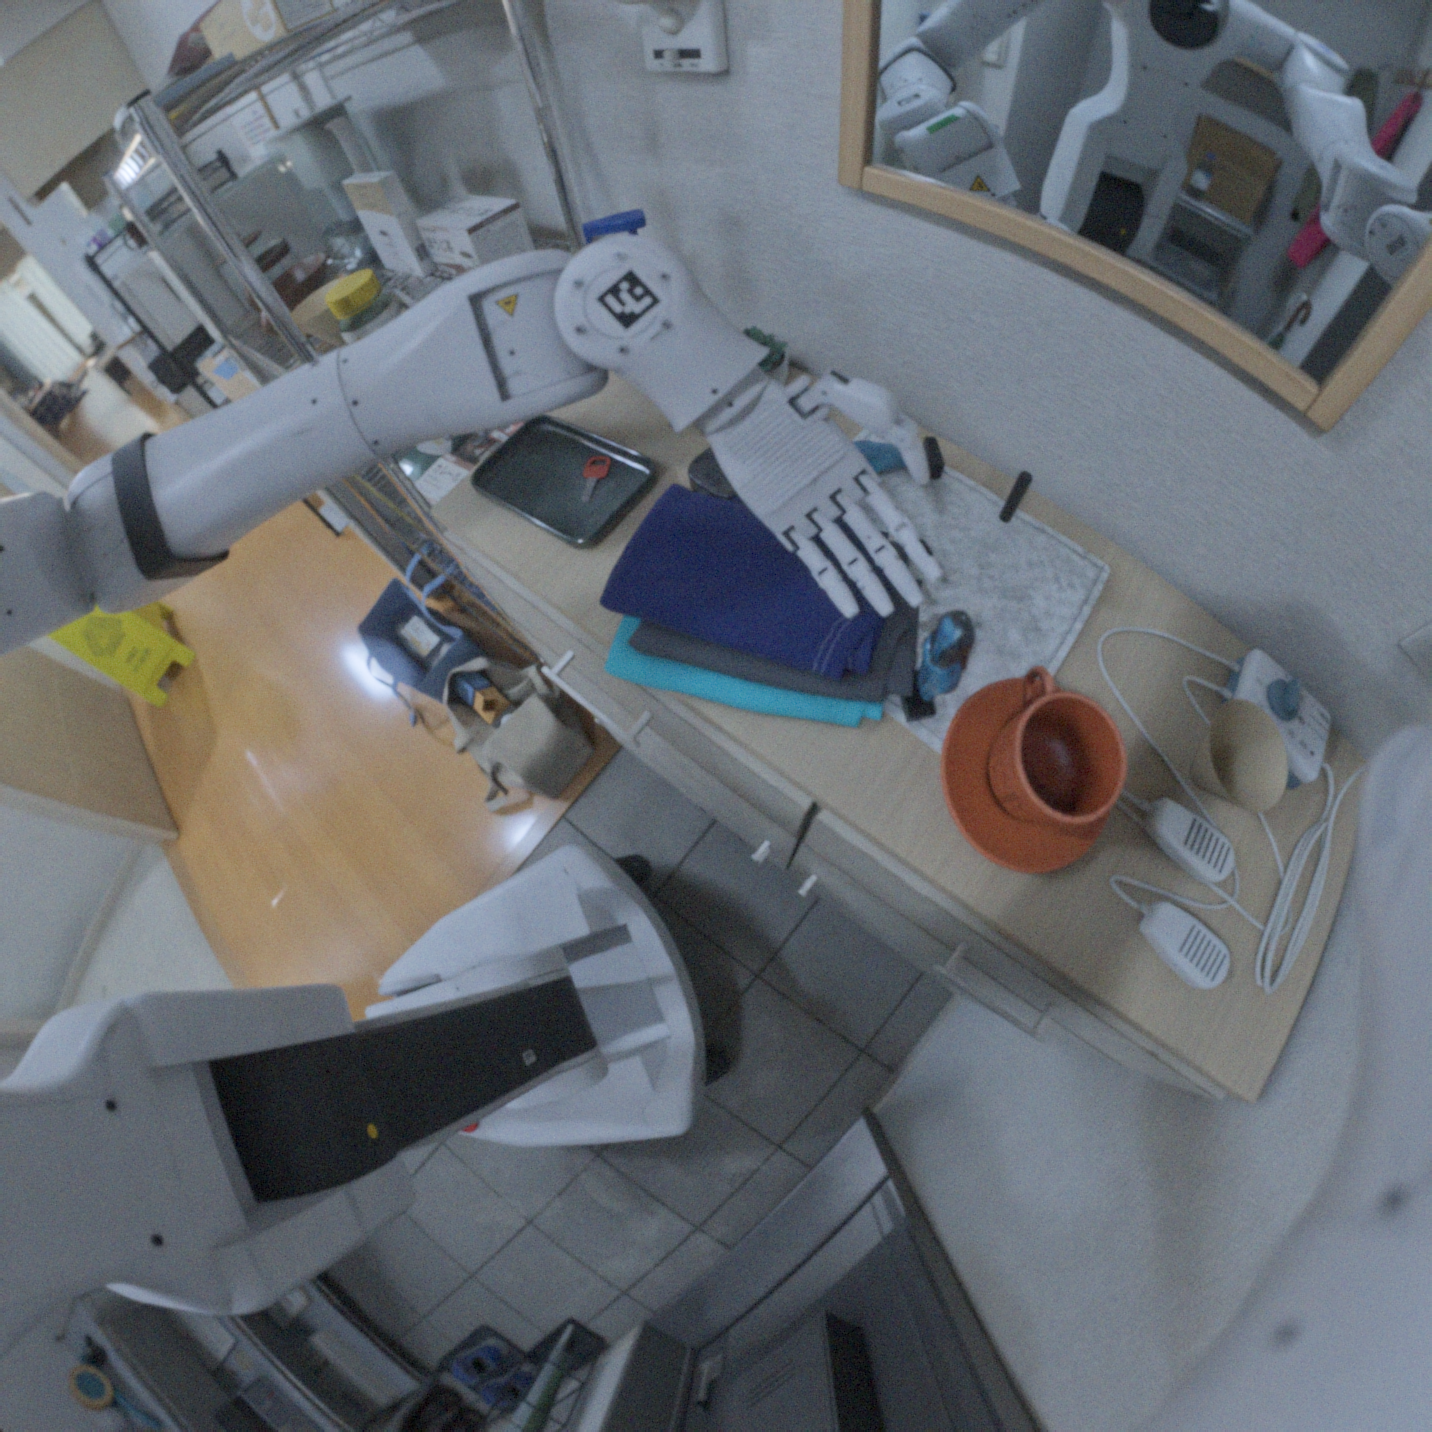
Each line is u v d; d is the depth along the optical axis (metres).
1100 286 0.286
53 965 1.096
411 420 0.278
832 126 0.293
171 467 0.221
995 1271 0.398
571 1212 1.028
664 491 0.497
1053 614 0.428
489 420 0.293
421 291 0.880
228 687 1.587
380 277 0.554
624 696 0.570
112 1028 0.163
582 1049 0.661
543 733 1.233
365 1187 0.268
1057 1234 0.378
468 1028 0.506
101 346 2.705
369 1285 0.915
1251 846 0.352
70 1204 0.079
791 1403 0.447
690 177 0.403
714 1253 0.980
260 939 1.288
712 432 0.330
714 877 1.299
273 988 0.299
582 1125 0.798
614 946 0.975
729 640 0.403
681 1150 1.082
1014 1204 0.473
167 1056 0.185
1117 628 0.421
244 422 0.234
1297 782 0.347
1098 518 0.459
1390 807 0.083
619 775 1.394
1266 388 0.250
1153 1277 0.241
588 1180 1.060
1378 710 0.329
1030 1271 0.360
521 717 1.232
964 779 0.377
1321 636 0.344
